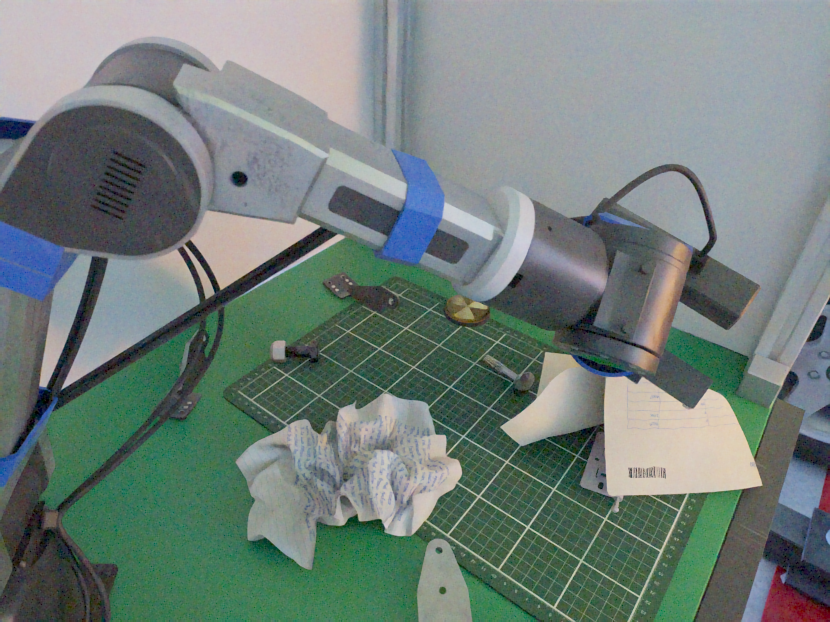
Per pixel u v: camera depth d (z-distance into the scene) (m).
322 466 0.525
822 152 0.571
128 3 0.522
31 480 0.380
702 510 0.533
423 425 0.586
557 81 0.702
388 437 0.568
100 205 0.210
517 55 0.718
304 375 0.654
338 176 0.241
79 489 0.402
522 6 0.687
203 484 0.537
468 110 0.795
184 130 0.206
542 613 0.450
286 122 0.231
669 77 0.625
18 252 0.217
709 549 0.501
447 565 0.470
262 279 0.320
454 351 0.696
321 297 0.778
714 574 0.486
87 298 0.335
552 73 0.701
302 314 0.747
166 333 0.334
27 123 0.266
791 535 1.399
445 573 0.465
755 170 0.614
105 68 0.235
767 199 0.620
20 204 0.207
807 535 1.384
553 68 0.698
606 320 0.297
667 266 0.305
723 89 0.599
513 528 0.509
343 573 0.474
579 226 0.295
